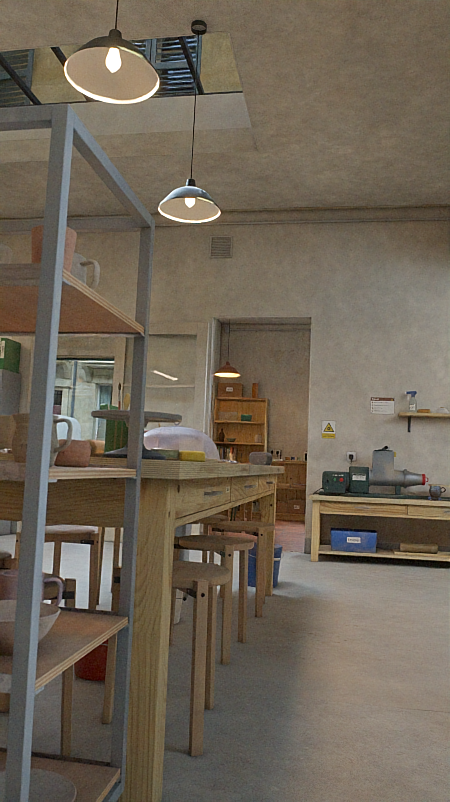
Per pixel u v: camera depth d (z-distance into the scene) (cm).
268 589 382.1
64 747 162.0
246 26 357.9
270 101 431.9
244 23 355.5
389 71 392.7
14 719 85.4
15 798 84.3
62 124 93.5
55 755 127.8
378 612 349.4
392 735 186.0
